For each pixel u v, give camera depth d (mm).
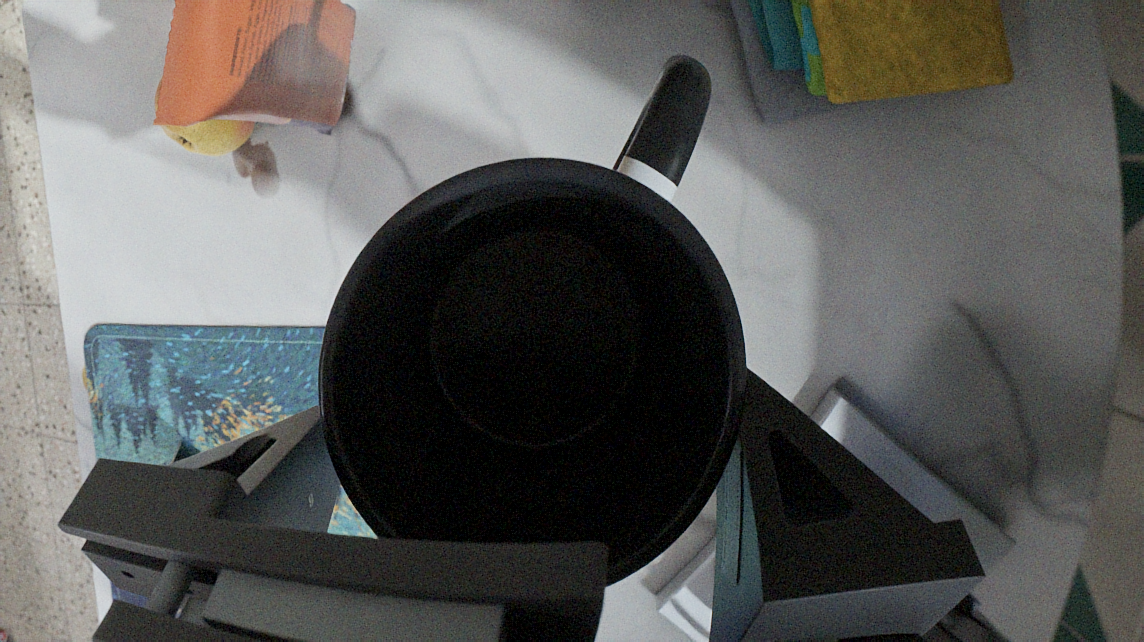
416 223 97
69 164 480
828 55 98
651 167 68
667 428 74
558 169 75
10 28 1624
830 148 110
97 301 468
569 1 210
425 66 272
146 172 423
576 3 207
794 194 128
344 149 313
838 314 106
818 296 116
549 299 132
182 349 406
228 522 78
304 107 235
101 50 445
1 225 1715
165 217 413
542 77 226
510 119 241
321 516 105
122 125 436
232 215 373
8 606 1862
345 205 315
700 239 56
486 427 142
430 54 270
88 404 483
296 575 64
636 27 186
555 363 128
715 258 53
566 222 128
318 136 324
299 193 336
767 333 139
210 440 390
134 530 87
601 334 119
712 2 152
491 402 142
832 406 100
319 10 220
